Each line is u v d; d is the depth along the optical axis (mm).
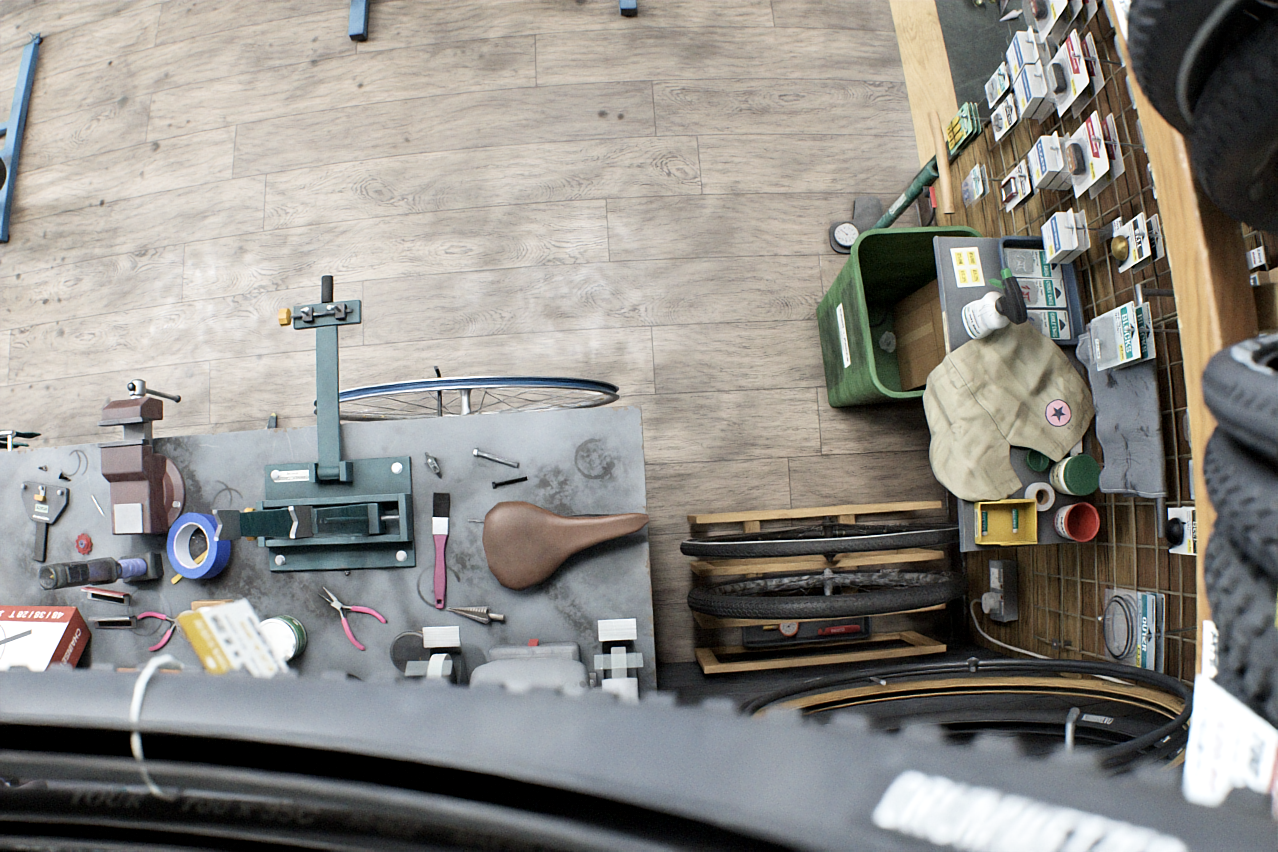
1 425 2468
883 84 2512
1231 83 303
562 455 1545
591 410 1548
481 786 336
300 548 1528
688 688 2070
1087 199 1533
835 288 2165
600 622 1434
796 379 2476
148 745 372
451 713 303
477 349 2477
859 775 203
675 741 251
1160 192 542
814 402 2473
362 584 1536
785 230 2492
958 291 1572
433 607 1535
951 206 1852
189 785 333
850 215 2495
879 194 2498
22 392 2472
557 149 2501
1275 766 246
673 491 2463
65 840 350
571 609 1535
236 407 2470
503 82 2509
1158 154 534
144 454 1441
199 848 381
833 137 2504
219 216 2493
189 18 2522
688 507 2462
